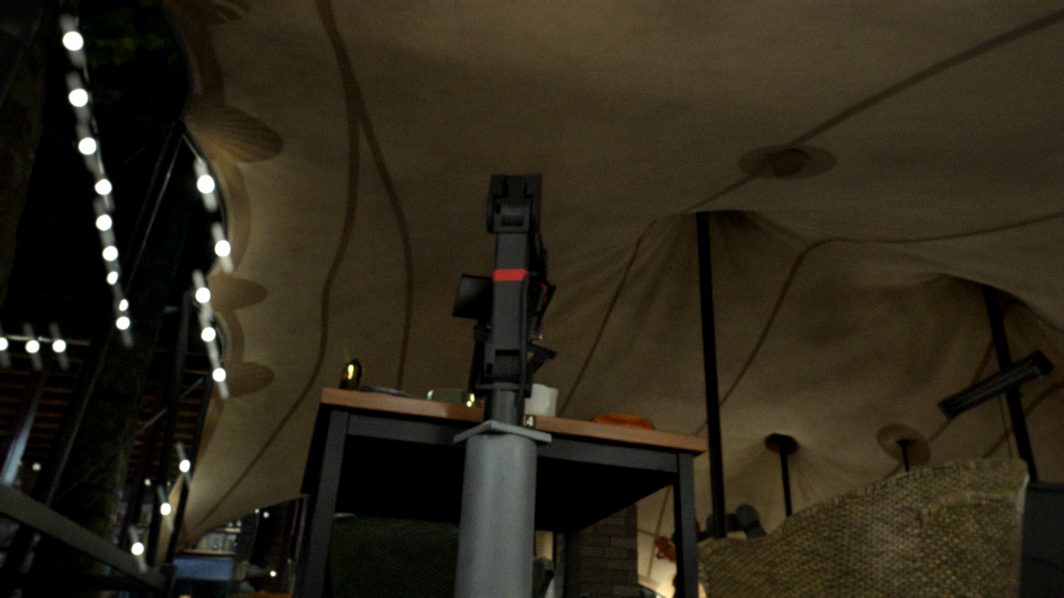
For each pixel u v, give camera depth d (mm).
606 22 2059
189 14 2425
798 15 1777
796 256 5655
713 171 3383
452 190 3717
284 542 8506
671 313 6137
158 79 8181
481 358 1617
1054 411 5528
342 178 3528
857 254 5377
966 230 4019
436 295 5060
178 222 6761
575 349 6259
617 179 3602
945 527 1353
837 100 2386
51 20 2285
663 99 2575
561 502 1954
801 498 7774
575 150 3212
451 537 2430
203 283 4275
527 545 1116
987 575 1388
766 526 8005
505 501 1117
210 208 7742
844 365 6279
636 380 6779
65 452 2550
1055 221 3616
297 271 4418
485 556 1086
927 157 2961
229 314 4755
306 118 3021
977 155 2892
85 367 2643
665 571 8326
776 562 1874
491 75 2584
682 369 6646
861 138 2793
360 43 2483
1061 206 3427
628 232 5113
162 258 6629
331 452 1341
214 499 6686
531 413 1500
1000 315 5508
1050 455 5658
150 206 2900
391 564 2334
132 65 7365
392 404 1383
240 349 5173
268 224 3887
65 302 9098
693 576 1446
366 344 5432
